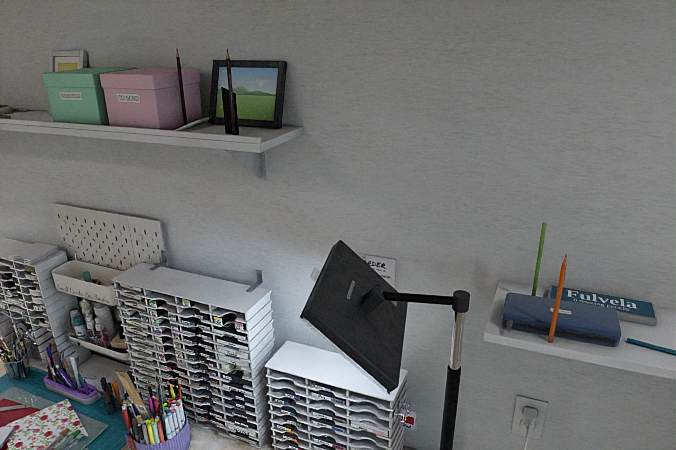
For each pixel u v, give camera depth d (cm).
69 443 136.1
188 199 135.8
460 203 106.3
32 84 144.1
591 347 85.5
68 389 153.1
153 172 137.3
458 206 106.7
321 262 125.9
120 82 108.7
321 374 120.0
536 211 100.6
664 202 90.6
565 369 110.3
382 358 84.5
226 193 129.9
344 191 116.2
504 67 93.3
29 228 169.5
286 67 110.2
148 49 123.4
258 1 107.7
